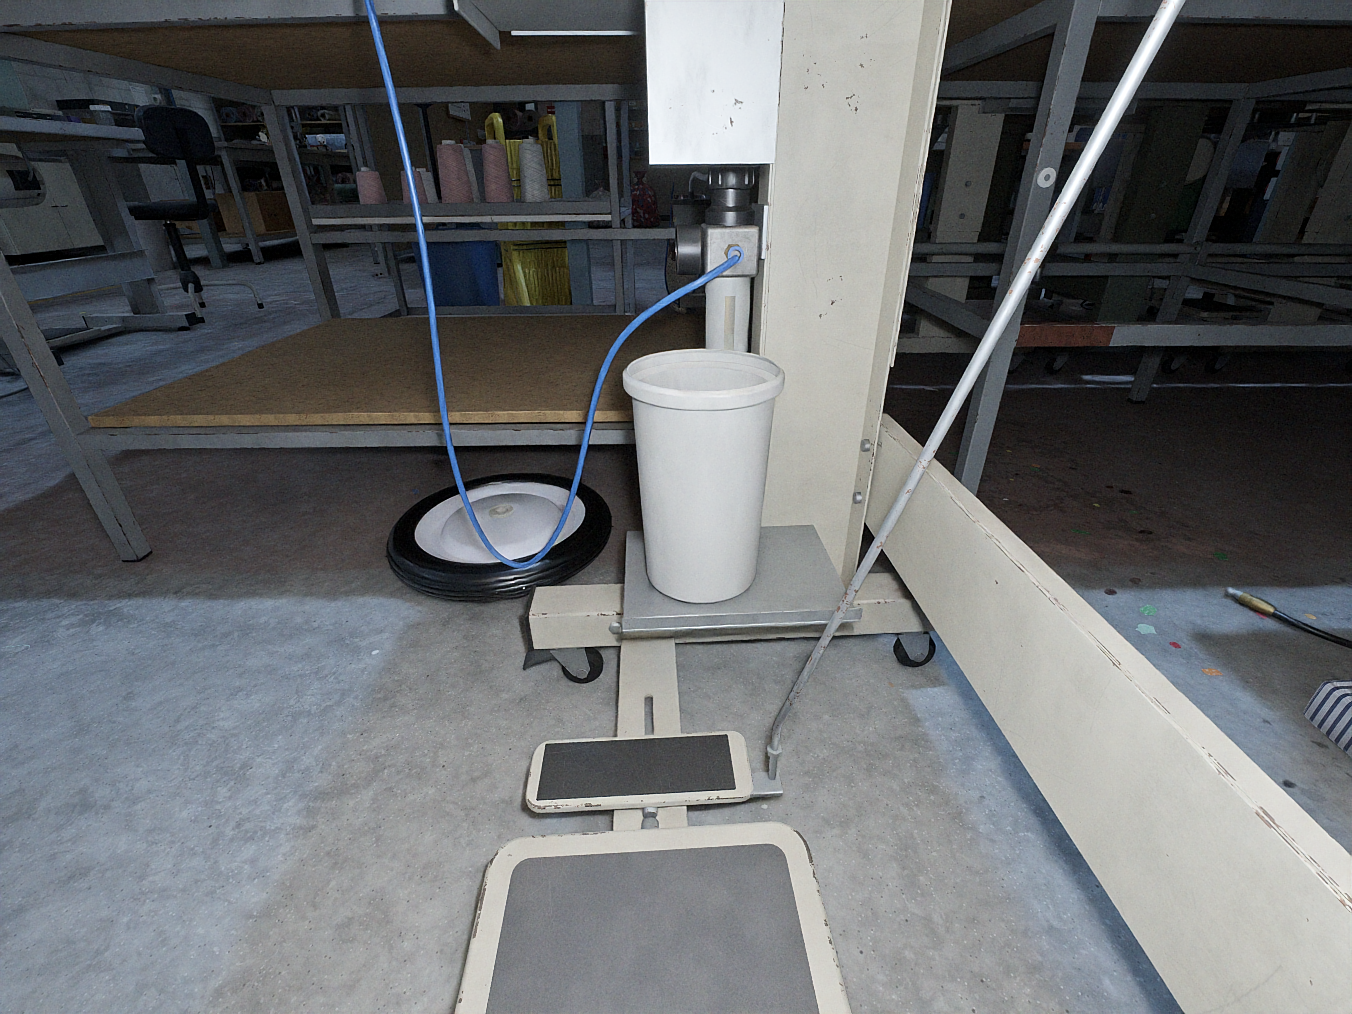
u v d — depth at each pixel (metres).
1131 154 2.222
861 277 0.540
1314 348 1.807
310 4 0.626
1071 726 0.322
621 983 0.354
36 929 0.482
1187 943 0.252
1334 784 0.592
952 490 0.455
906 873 0.522
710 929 0.380
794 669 0.744
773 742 0.458
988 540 0.397
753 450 0.442
